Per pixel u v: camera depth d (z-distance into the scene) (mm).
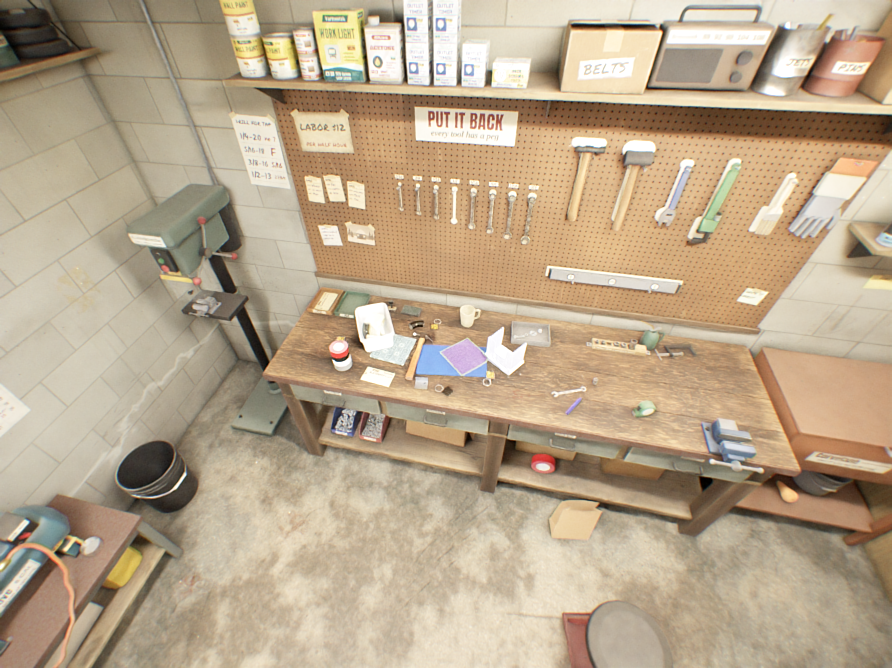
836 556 2213
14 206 1710
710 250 1803
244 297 2319
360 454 2708
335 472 2622
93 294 2088
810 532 2303
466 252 2101
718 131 1490
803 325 1971
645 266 1927
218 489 2559
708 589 2118
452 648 1969
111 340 2221
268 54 1464
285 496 2518
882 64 1167
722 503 2001
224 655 1969
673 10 1306
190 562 2265
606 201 1758
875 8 1204
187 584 2189
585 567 2203
